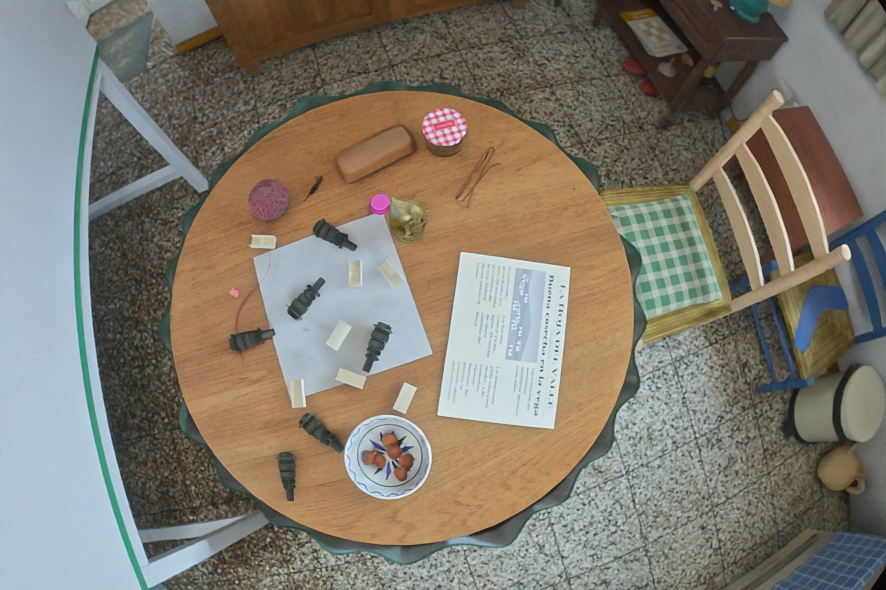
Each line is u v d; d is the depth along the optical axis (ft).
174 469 4.922
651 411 5.011
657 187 4.097
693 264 3.802
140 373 5.226
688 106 5.440
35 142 2.107
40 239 2.101
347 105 3.209
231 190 3.064
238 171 3.100
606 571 4.540
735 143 3.195
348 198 3.020
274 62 6.362
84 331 2.467
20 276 1.850
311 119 3.188
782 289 2.996
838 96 3.574
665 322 3.822
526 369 2.713
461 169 3.055
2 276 1.684
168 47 6.631
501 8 6.551
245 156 3.129
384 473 2.567
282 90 6.207
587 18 6.507
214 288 2.889
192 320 2.839
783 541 4.421
